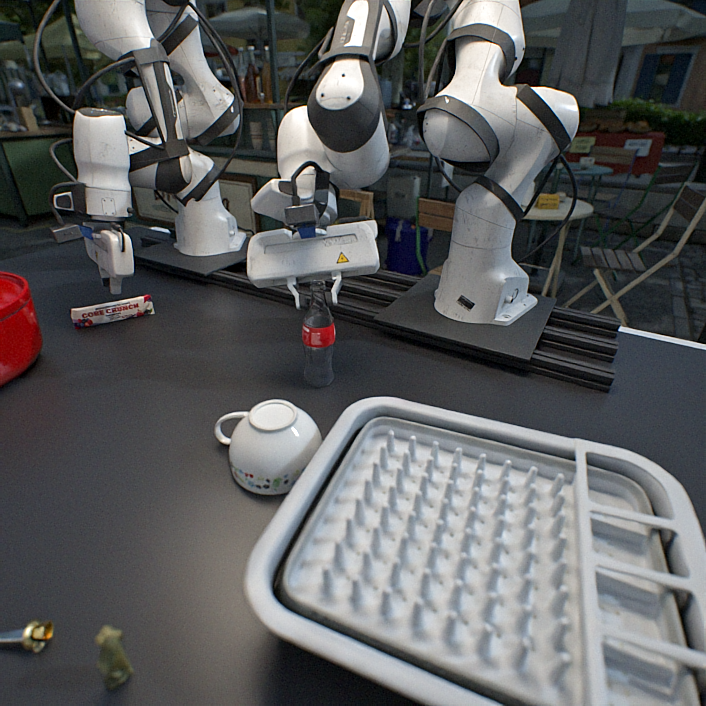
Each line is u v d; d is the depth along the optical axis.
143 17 0.769
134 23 0.750
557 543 0.396
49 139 4.454
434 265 3.597
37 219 4.732
